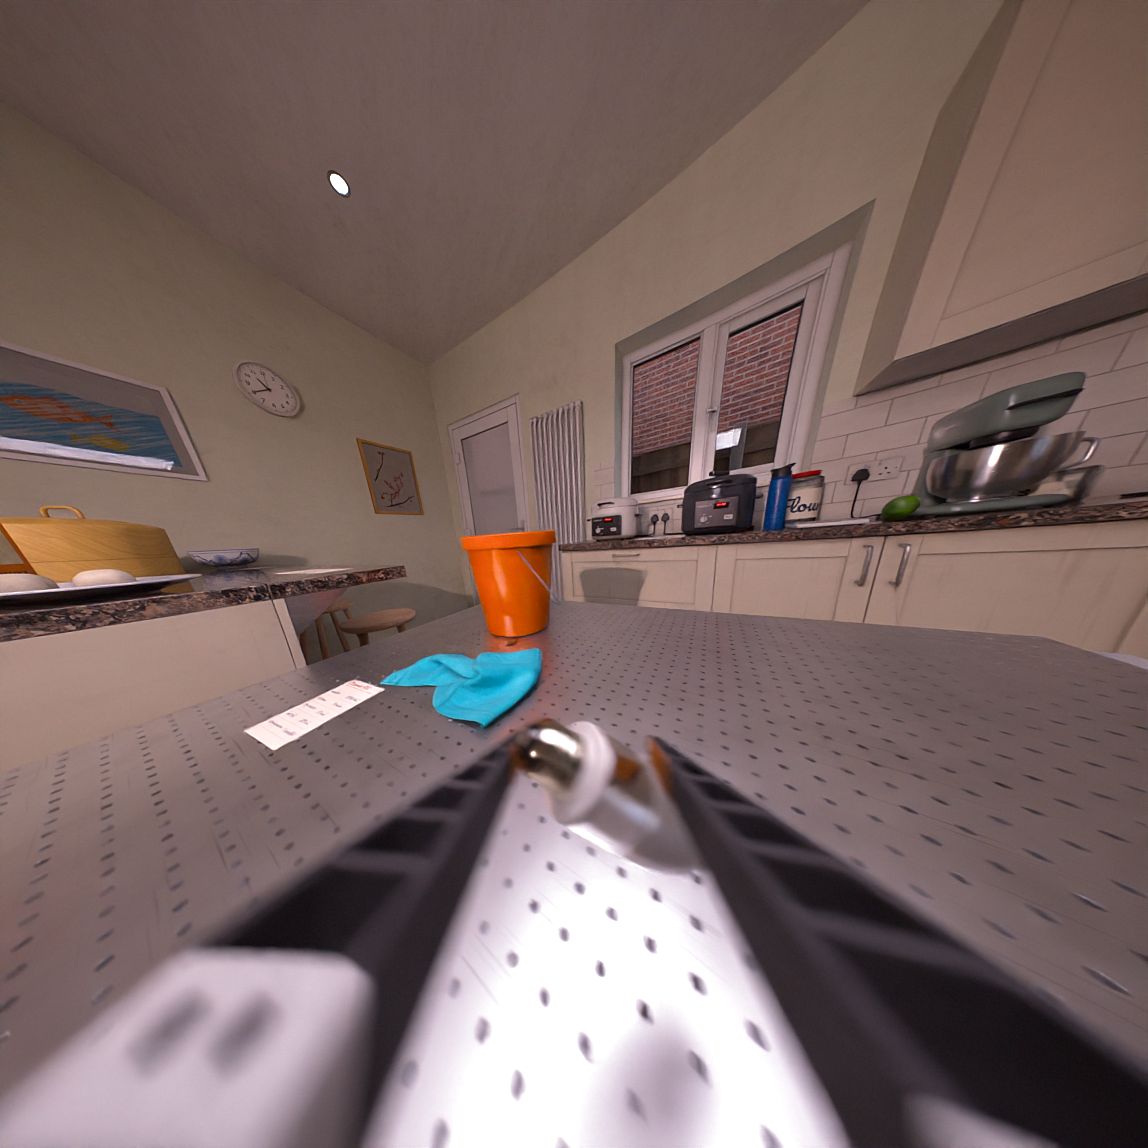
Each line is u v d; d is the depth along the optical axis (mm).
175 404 1469
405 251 1615
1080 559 789
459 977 173
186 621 522
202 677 542
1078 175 842
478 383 2295
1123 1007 169
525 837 239
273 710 469
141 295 1408
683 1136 133
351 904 57
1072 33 828
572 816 108
